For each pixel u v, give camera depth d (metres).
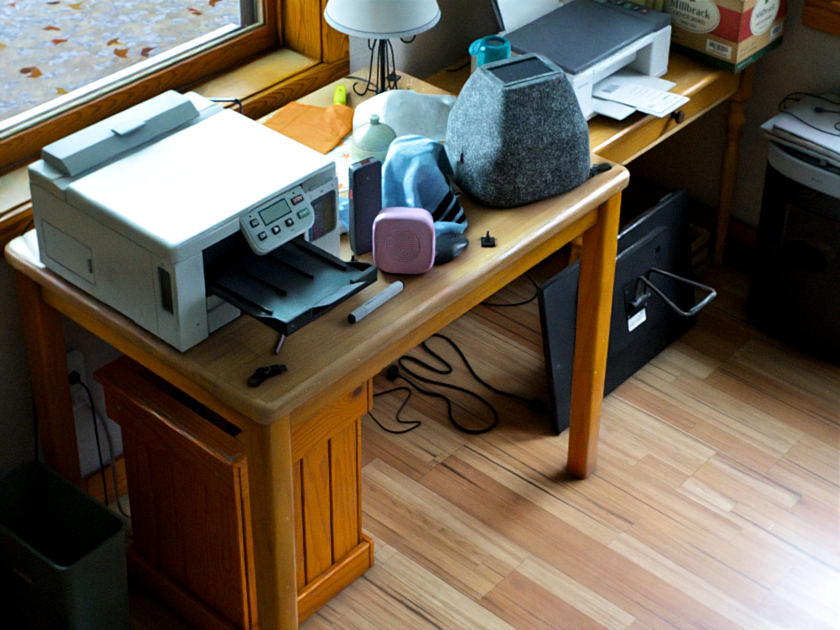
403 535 3.421
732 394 3.856
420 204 2.978
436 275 2.861
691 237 4.229
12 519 3.137
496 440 3.696
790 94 3.946
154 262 2.591
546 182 3.067
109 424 3.416
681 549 3.397
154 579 3.223
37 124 3.142
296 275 2.682
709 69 3.850
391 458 3.636
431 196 2.997
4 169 3.110
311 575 3.194
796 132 3.788
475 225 3.008
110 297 2.737
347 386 2.735
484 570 3.335
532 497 3.530
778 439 3.714
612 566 3.351
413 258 2.835
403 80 3.519
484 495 3.534
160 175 2.731
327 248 2.854
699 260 4.245
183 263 2.568
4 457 3.205
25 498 3.148
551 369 3.637
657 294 3.668
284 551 2.731
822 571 3.347
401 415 3.769
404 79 3.523
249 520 2.958
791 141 3.810
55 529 3.179
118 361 3.064
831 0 3.854
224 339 2.686
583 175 3.122
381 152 3.120
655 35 3.714
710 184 4.360
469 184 3.068
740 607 3.256
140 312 2.686
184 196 2.673
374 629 3.190
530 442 3.691
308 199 2.761
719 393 3.859
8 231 2.976
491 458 3.641
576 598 3.270
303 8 3.499
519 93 2.993
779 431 3.739
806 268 3.882
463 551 3.382
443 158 3.073
